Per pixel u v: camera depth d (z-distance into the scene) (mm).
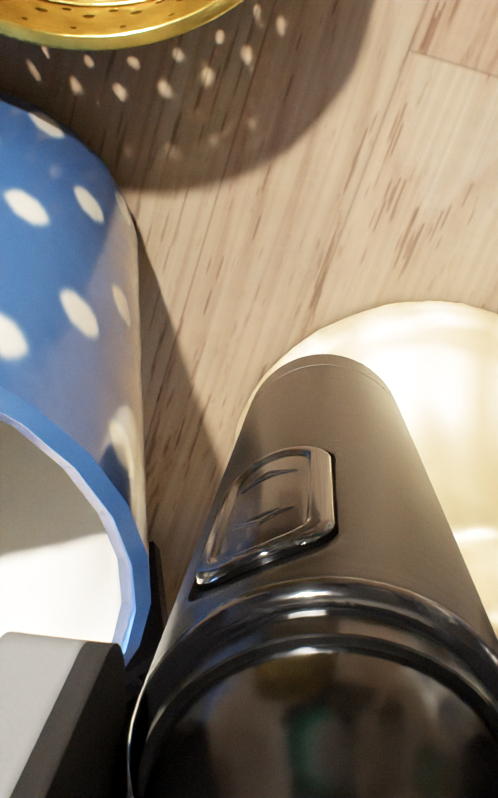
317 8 177
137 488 132
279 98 187
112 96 185
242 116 189
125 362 147
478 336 214
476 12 179
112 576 147
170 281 210
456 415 207
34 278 134
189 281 210
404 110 190
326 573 63
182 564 261
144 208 199
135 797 60
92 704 54
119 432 131
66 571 166
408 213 204
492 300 218
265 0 175
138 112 187
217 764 51
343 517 75
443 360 212
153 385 226
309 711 51
